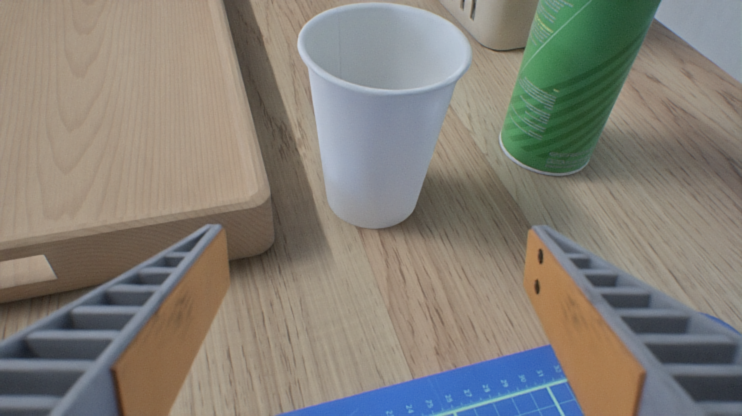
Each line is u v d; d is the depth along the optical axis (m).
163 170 0.360
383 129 0.275
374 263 0.324
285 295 0.305
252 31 0.503
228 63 0.384
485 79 0.468
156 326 0.099
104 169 0.358
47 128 0.383
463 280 0.319
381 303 0.305
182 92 0.421
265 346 0.283
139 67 0.442
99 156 0.366
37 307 0.291
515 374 0.277
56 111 0.397
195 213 0.285
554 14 0.319
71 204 0.335
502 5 0.466
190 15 0.505
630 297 0.106
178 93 0.420
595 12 0.302
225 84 0.430
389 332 0.292
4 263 0.302
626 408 0.087
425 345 0.288
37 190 0.342
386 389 0.267
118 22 0.489
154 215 0.281
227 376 0.270
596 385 0.099
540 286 0.133
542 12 0.329
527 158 0.384
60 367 0.083
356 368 0.277
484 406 0.264
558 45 0.325
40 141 0.374
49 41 0.461
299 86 0.446
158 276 0.116
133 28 0.483
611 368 0.093
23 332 0.092
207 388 0.265
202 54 0.460
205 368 0.272
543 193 0.374
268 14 0.527
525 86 0.360
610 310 0.099
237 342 0.283
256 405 0.261
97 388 0.080
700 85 0.481
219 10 0.434
